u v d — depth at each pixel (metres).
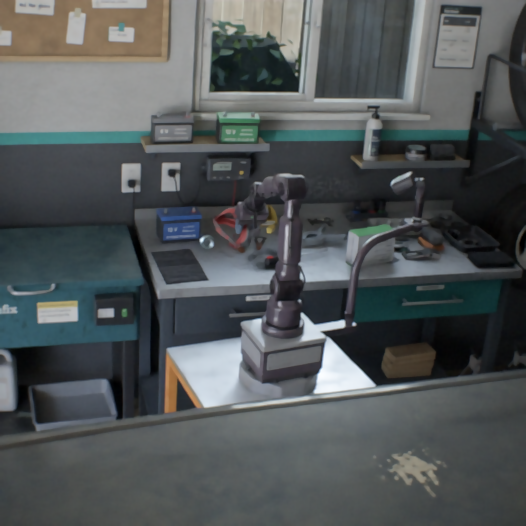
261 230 3.410
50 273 2.920
